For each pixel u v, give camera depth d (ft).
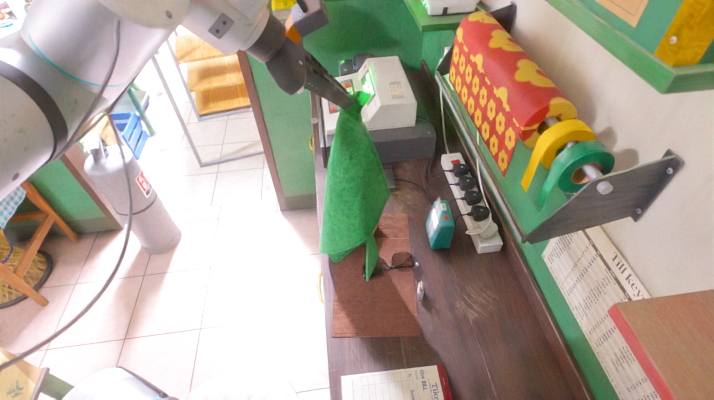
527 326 2.826
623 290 1.989
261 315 5.941
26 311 6.074
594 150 1.677
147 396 1.676
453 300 2.983
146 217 6.155
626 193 1.736
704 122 1.479
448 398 2.471
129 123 8.314
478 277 3.118
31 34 1.147
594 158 1.700
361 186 2.312
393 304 2.960
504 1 2.922
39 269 6.439
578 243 2.320
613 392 2.182
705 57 0.869
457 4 3.036
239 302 6.102
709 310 1.161
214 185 7.945
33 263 6.384
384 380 2.560
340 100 1.946
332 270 3.193
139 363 5.478
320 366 5.394
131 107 9.427
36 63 1.158
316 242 6.882
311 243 6.869
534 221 2.845
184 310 6.027
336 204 2.389
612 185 1.679
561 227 1.868
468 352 2.706
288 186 6.989
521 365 2.637
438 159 4.120
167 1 1.118
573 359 2.498
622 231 1.972
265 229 7.113
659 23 0.893
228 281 6.370
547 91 1.982
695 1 0.801
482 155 2.346
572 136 1.811
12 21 5.602
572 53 2.205
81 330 5.837
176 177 8.137
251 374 2.999
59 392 4.348
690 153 1.551
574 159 1.697
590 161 1.711
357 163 2.223
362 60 4.932
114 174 5.433
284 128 6.054
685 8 0.824
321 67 1.881
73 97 1.228
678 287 1.678
